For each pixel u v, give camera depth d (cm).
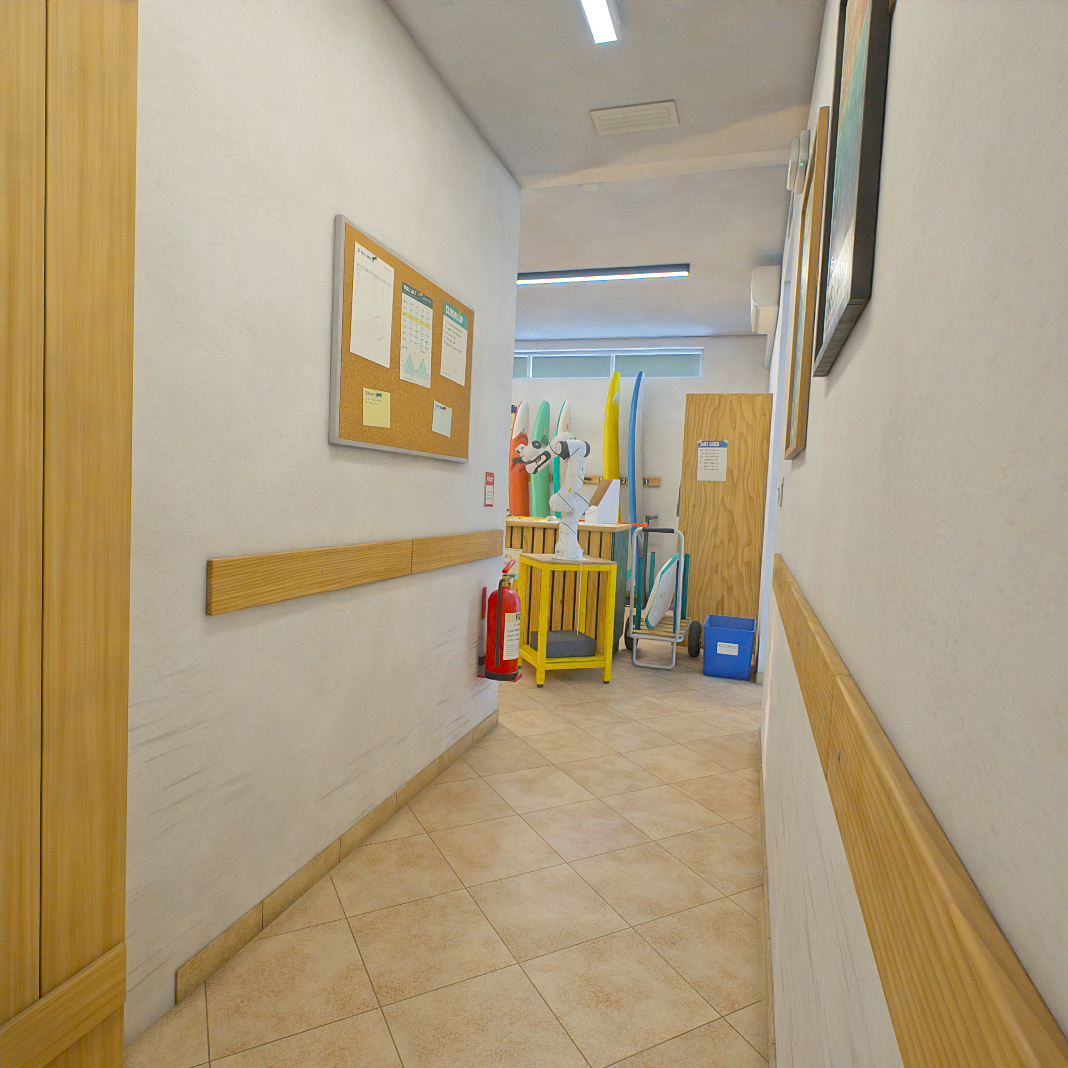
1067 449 25.4
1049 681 25.6
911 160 57.3
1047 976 24.2
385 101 196.8
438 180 231.2
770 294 471.5
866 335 75.5
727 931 175.0
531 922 174.8
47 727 105.9
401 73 204.2
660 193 387.3
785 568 184.5
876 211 73.4
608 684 400.3
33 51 97.6
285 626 168.6
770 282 471.2
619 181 375.1
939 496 42.1
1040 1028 22.7
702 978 157.3
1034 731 26.6
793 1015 102.9
